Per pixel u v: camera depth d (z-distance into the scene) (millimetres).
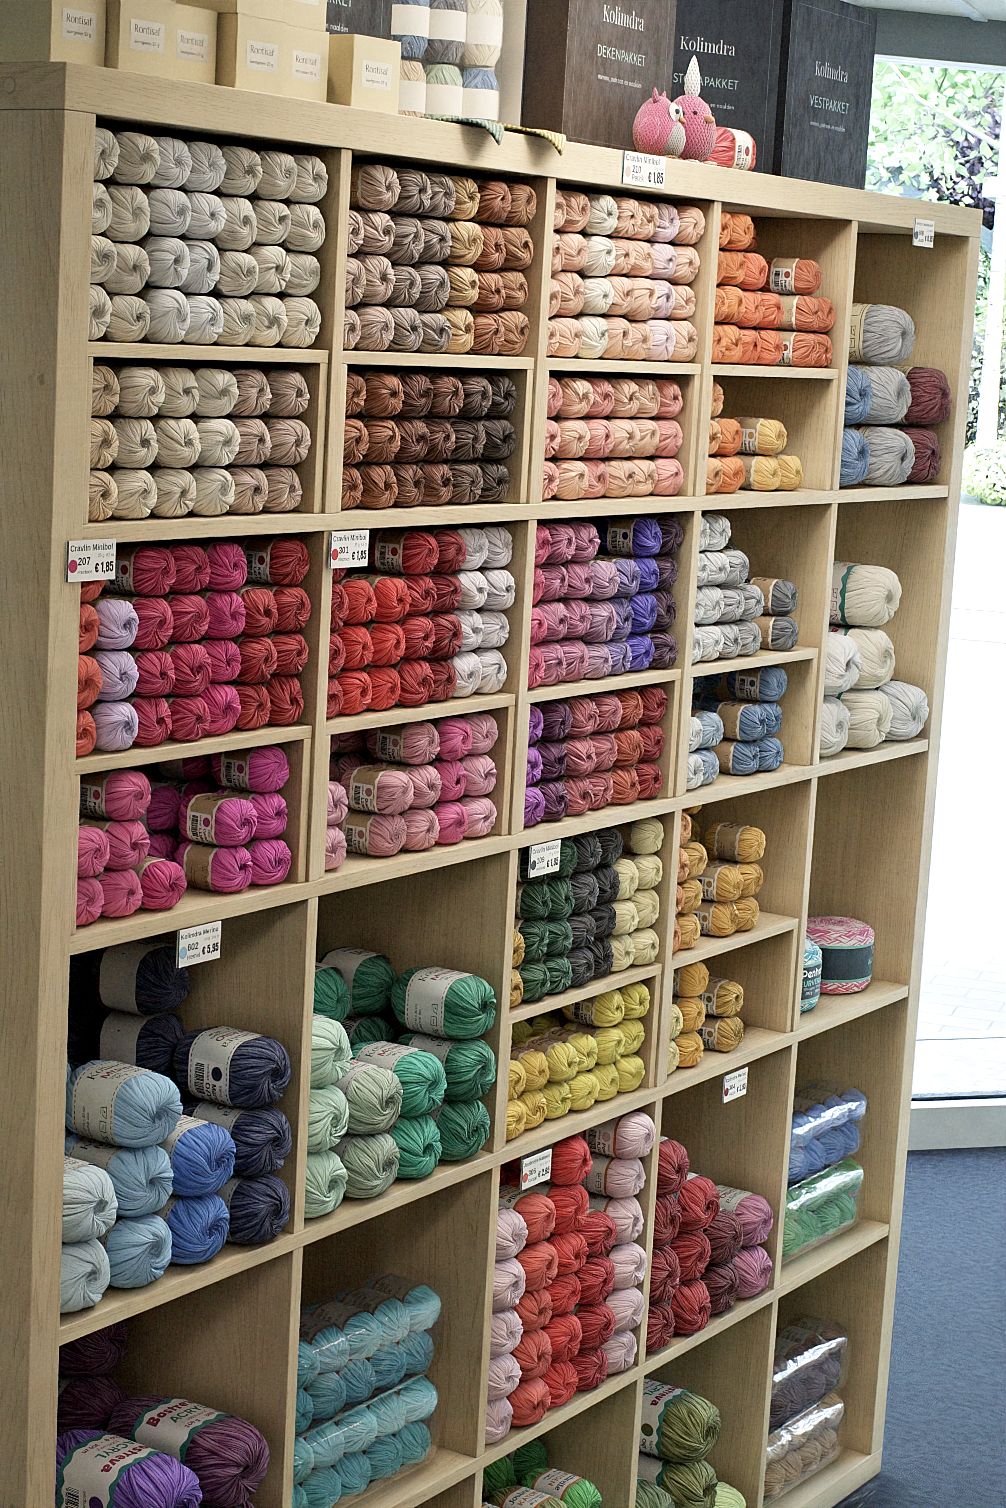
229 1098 2559
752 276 3161
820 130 3525
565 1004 3012
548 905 2961
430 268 2630
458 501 2732
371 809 2695
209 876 2491
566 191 2834
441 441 2677
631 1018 3163
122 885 2360
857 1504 3825
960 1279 4777
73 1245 2377
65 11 2188
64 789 2262
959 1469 3964
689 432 3080
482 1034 2911
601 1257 3162
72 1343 2681
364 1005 2909
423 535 2675
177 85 2262
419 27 2849
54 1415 2358
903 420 3613
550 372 3070
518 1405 3047
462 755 2777
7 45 2203
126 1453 2550
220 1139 2506
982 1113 5566
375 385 2575
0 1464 2354
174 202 2291
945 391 3617
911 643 3736
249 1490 2624
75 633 2247
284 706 2518
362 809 2705
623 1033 3159
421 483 2659
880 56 5137
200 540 2441
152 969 2605
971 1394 4252
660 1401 3442
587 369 2874
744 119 3351
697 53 3294
